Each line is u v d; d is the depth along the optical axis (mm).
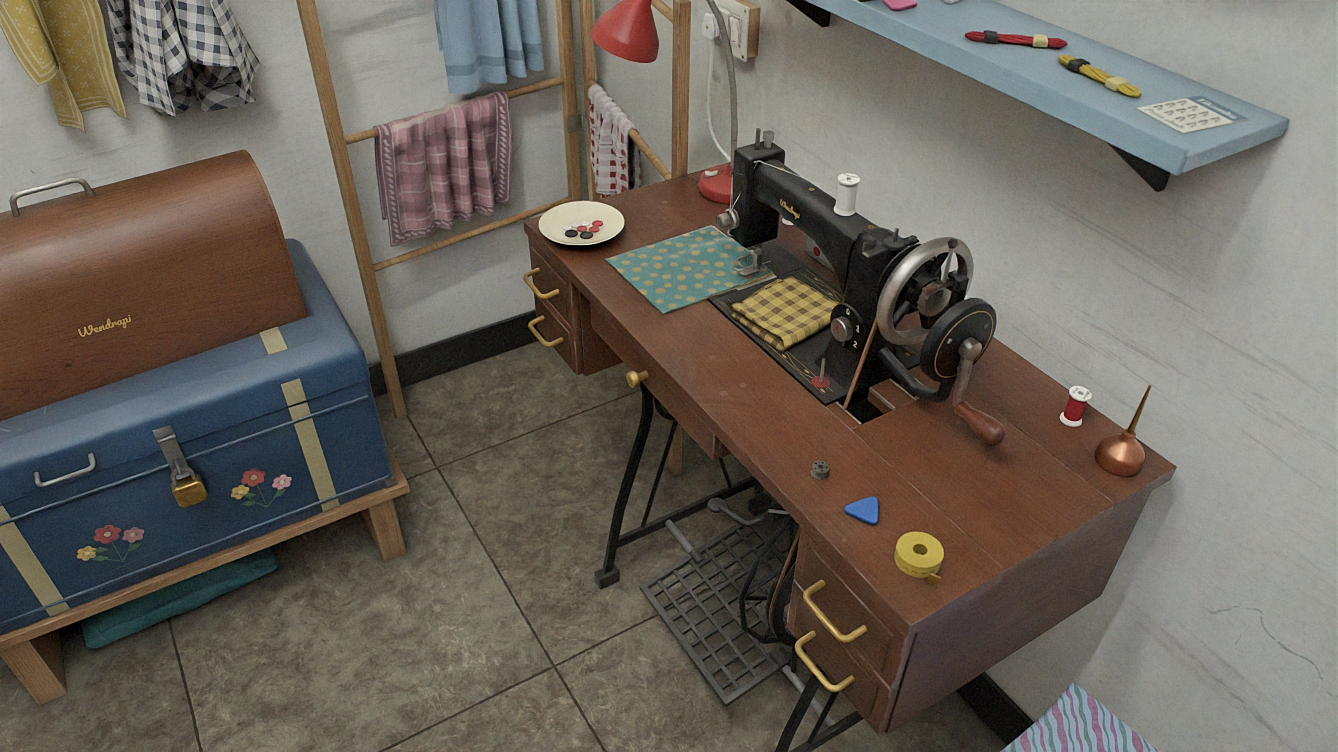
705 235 1496
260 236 1545
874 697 1045
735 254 1447
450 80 1911
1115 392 1201
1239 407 1054
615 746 1635
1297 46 874
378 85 1924
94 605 1607
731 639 1689
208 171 1525
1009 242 1273
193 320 1554
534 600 1874
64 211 1425
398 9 1859
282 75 1811
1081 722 1172
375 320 2095
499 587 1898
